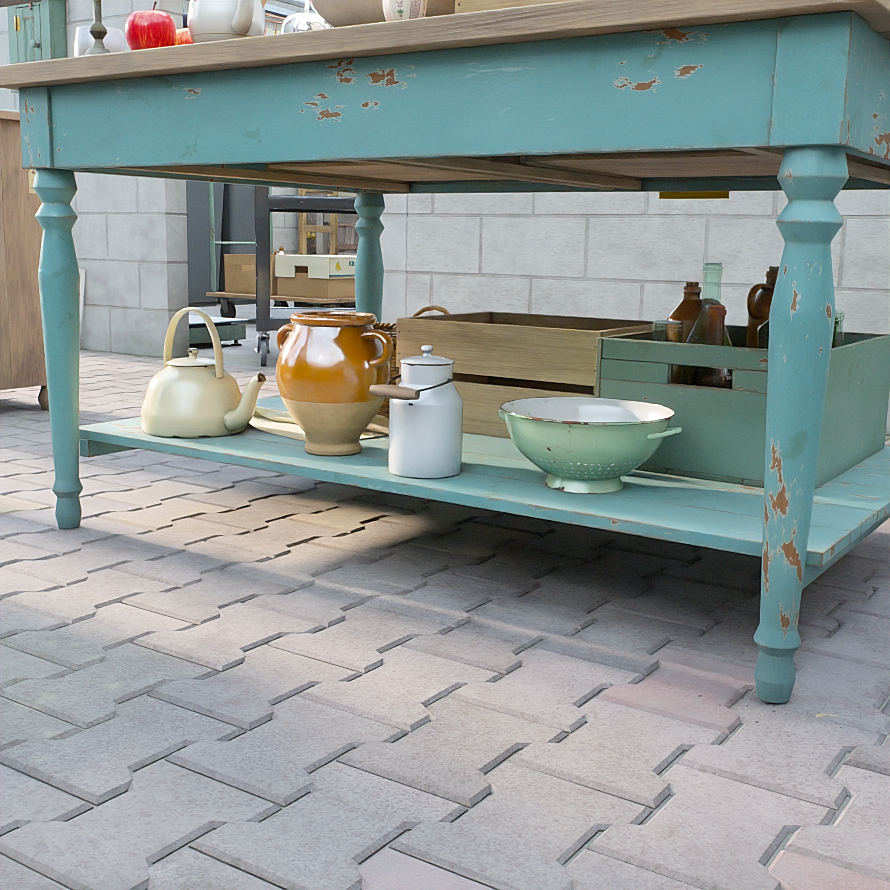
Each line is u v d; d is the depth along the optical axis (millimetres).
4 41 5050
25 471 2441
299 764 1108
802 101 1152
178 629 1485
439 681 1327
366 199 2558
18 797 1033
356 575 1743
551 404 1704
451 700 1271
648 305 3487
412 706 1254
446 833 983
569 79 1301
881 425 1920
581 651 1430
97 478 2387
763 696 1284
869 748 1168
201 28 1674
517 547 1924
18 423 3058
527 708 1253
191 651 1403
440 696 1291
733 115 1200
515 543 1939
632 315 3522
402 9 1415
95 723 1200
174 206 4657
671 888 907
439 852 953
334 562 1805
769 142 1183
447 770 1102
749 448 1621
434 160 1630
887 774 1120
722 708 1266
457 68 1382
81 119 1779
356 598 1626
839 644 1474
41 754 1117
